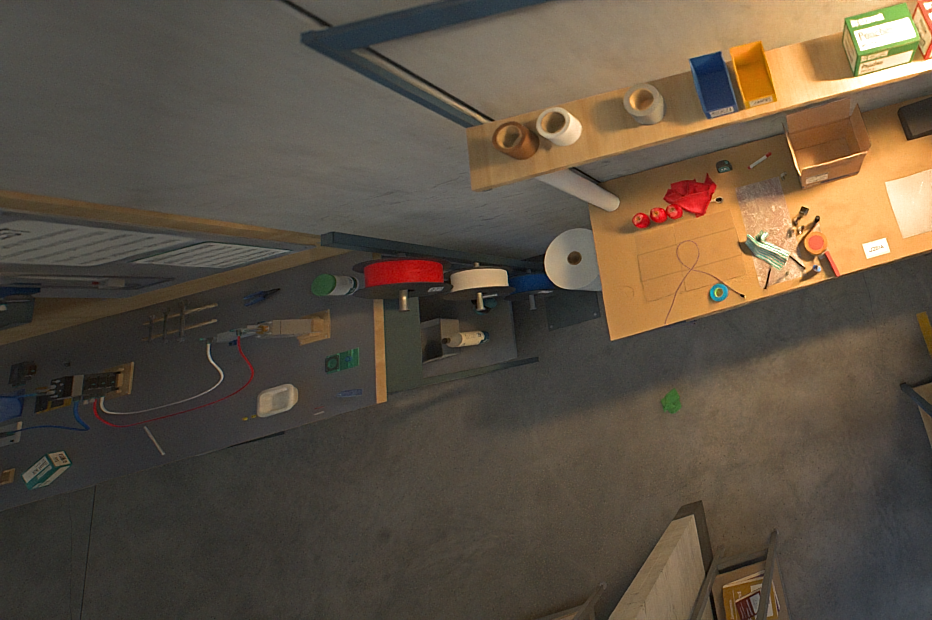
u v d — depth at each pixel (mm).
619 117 979
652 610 1402
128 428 1390
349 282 1455
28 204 866
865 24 921
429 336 2128
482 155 964
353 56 725
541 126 925
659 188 1529
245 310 1474
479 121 1004
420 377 1604
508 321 2141
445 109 905
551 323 2300
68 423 1397
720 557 1958
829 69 998
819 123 1382
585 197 1317
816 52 1010
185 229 1104
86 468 1363
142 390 1417
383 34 693
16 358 1451
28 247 988
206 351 1444
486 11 705
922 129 1497
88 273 1168
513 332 2136
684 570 1703
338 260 1510
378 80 777
